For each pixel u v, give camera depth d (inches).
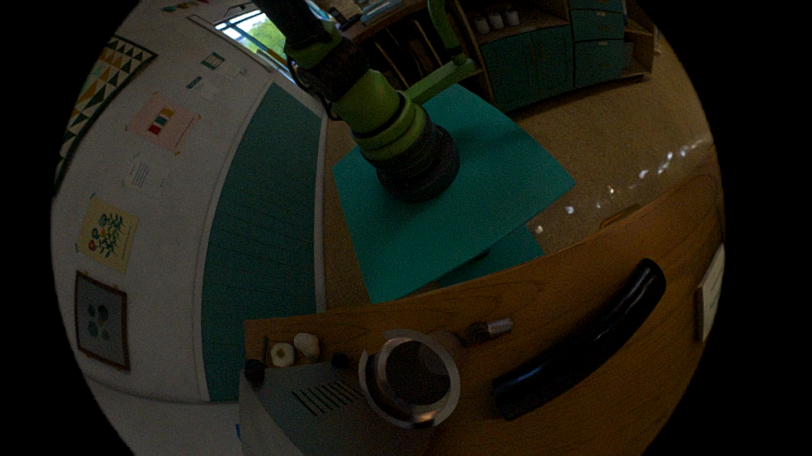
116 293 11.74
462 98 17.01
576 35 16.43
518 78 31.61
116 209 14.67
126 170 16.95
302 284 55.53
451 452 5.47
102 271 9.60
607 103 27.03
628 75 17.46
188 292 27.70
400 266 15.63
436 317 8.36
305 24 4.95
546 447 3.36
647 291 2.57
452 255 13.70
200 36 30.96
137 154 19.51
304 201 67.52
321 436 4.03
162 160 26.45
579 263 5.69
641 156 20.58
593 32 12.98
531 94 34.87
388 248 16.69
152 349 15.47
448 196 15.12
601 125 28.63
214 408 19.15
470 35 24.37
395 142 11.81
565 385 3.47
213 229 37.06
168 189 27.89
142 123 19.48
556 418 3.90
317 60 7.00
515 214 12.02
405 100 10.91
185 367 20.21
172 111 27.92
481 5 25.59
